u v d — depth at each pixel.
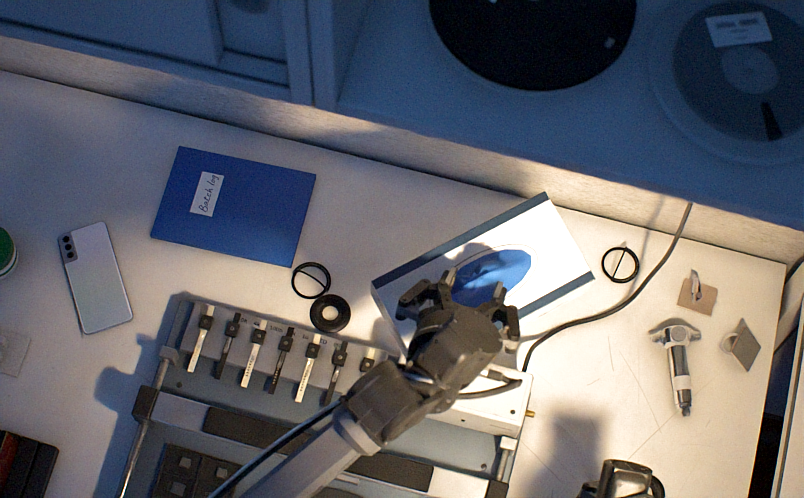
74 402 1.736
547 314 1.806
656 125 1.058
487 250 1.481
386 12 1.096
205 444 1.689
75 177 1.874
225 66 1.071
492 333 1.242
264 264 1.826
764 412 2.234
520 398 1.646
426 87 1.067
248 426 1.631
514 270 1.466
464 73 1.072
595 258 1.842
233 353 1.728
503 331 1.365
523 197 1.890
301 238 1.844
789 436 1.587
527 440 1.731
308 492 1.187
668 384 1.768
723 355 1.786
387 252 1.838
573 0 1.077
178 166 1.874
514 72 1.047
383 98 1.061
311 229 1.850
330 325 1.787
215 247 1.824
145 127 1.911
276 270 1.823
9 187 1.865
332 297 1.804
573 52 1.056
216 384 1.724
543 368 1.774
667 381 1.769
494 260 1.441
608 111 1.062
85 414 1.729
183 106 1.911
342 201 1.869
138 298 1.800
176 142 1.901
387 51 1.080
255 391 1.721
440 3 1.072
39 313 1.787
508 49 1.056
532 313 1.464
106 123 1.912
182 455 1.677
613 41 1.076
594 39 1.062
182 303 1.769
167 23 1.021
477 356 1.213
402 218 1.860
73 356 1.762
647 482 1.428
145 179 1.876
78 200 1.859
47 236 1.835
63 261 1.812
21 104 1.923
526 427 1.739
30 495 1.660
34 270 1.813
